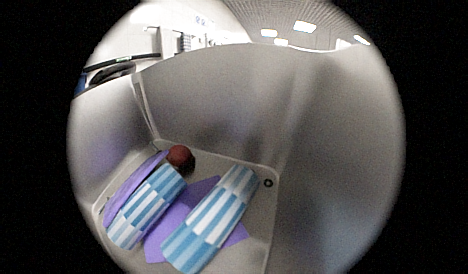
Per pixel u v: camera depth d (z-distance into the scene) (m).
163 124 0.340
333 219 0.051
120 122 0.225
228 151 0.313
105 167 0.178
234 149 0.301
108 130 0.185
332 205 0.060
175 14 0.546
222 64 0.175
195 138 0.325
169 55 0.752
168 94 0.254
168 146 0.365
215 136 0.294
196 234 0.101
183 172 0.277
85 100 0.085
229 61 0.168
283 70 0.151
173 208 0.184
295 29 1.926
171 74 0.213
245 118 0.234
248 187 0.171
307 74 0.135
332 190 0.068
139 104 0.284
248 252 0.131
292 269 0.055
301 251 0.064
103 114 0.157
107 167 0.185
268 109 0.206
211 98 0.228
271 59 0.146
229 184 0.168
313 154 0.124
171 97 0.257
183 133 0.330
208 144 0.322
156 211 0.136
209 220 0.119
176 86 0.232
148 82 0.245
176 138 0.360
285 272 0.060
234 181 0.172
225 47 0.152
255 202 0.217
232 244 0.139
